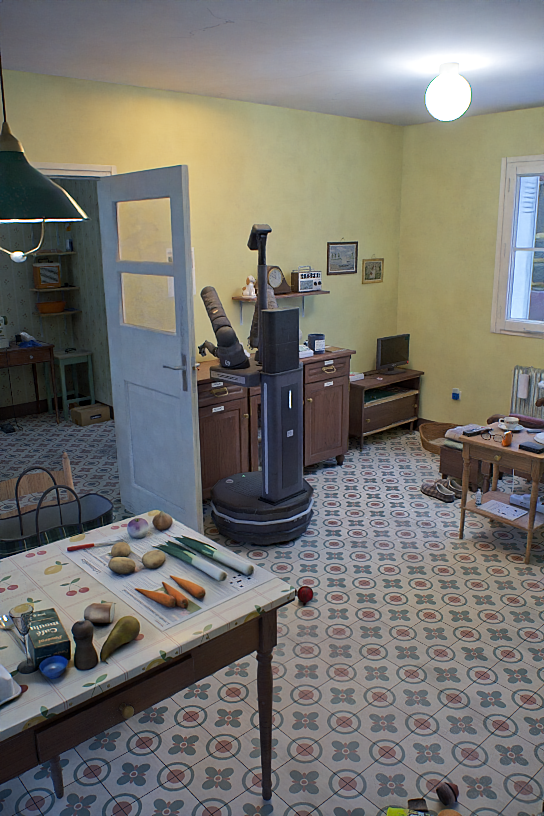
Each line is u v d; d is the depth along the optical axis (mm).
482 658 2696
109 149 3677
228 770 2144
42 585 1869
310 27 2663
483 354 5122
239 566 1918
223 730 2323
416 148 5224
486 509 3636
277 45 2925
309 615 3027
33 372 6327
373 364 5603
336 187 4911
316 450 4680
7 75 3239
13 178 1392
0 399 6202
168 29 2661
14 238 5995
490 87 3814
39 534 2179
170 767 2158
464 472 3636
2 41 2755
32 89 3334
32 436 5744
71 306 6479
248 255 4485
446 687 2527
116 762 2179
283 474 3639
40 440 5631
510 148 4637
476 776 2100
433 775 2109
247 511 3601
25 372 6314
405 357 5538
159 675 1612
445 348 5378
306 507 3752
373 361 5595
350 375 5194
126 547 2009
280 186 4552
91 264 5995
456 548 3642
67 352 6134
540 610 3029
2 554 2134
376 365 5341
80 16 2466
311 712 2407
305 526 3777
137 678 1584
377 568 3441
